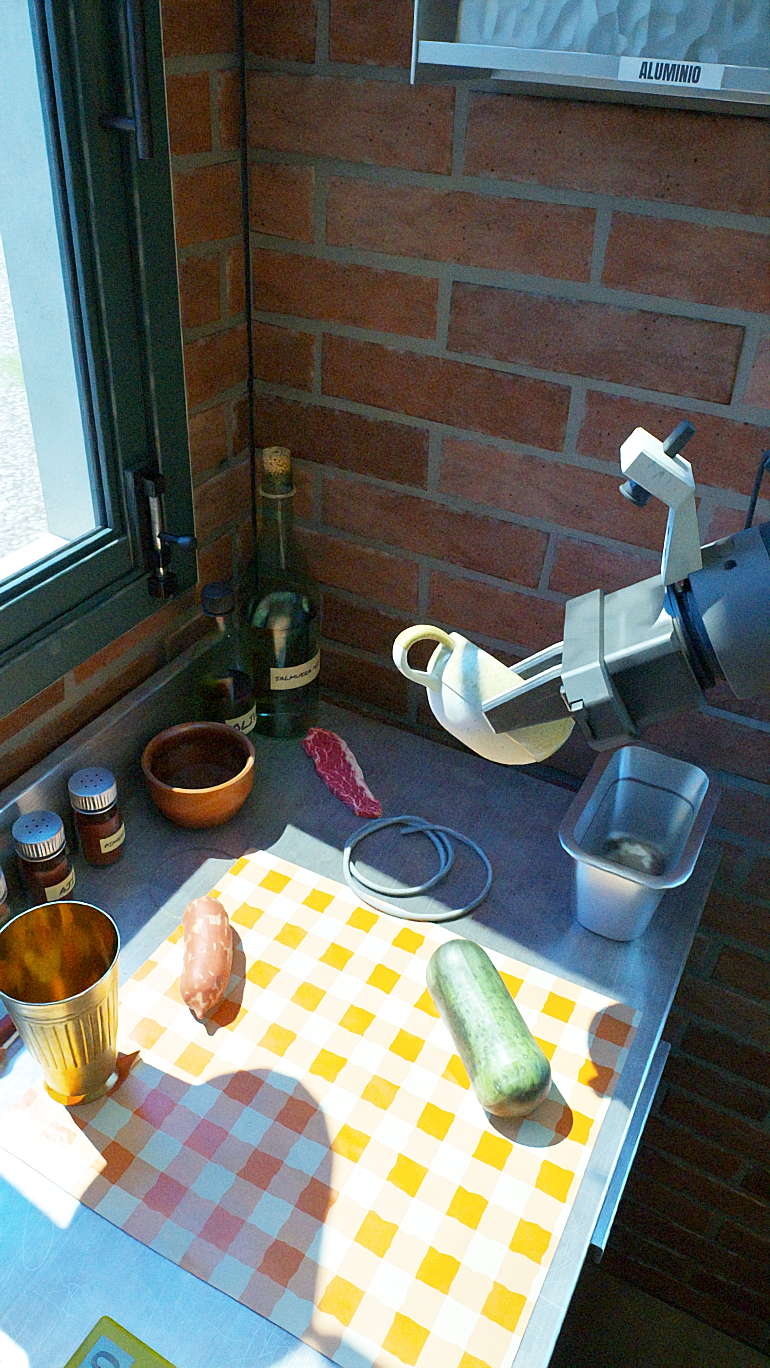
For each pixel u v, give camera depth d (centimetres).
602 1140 67.2
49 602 80.1
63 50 65.2
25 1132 65.4
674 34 56.0
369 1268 59.5
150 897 83.2
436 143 75.3
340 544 99.6
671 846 89.1
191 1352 55.4
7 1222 60.7
